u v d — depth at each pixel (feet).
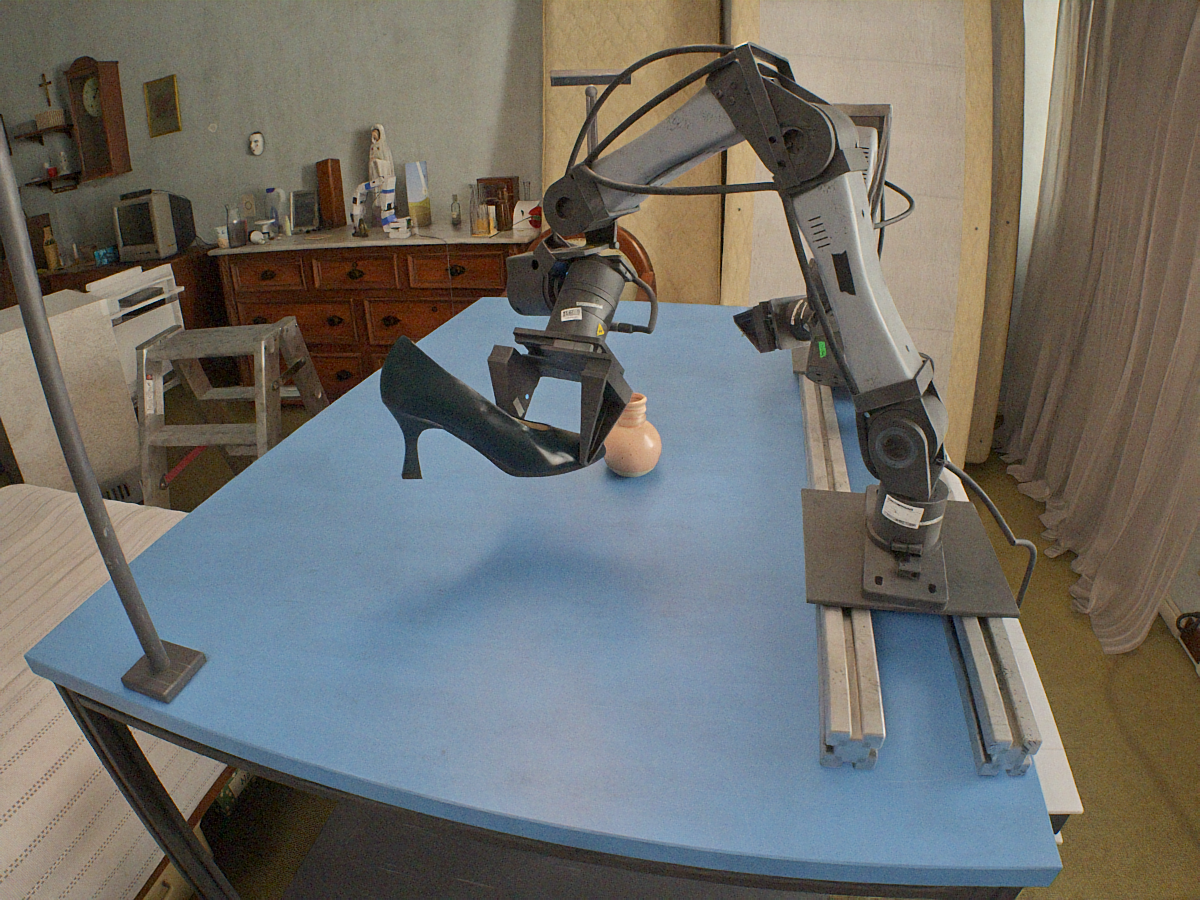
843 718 1.492
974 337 6.869
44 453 6.689
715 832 1.382
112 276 8.579
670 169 1.991
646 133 1.950
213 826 4.025
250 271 9.622
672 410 3.403
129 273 8.877
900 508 1.916
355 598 2.138
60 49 10.197
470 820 1.482
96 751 2.031
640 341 4.385
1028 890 3.427
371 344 9.661
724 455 2.964
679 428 3.217
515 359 2.302
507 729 1.666
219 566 2.283
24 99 10.823
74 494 4.516
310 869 3.110
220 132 10.418
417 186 9.550
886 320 1.796
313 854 3.195
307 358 6.338
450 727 1.670
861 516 2.220
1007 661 1.600
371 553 2.363
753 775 1.515
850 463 2.870
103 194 11.437
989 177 6.469
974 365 6.937
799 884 1.399
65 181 11.485
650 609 2.077
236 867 3.761
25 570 3.643
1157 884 3.307
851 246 1.735
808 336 3.091
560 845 1.525
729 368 3.918
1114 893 3.300
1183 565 5.289
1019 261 8.778
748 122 1.723
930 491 1.838
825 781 1.482
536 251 2.391
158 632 1.951
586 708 1.727
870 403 1.842
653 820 1.418
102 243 11.949
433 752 1.596
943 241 6.753
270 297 9.754
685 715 1.696
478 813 1.460
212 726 1.627
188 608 2.067
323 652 1.909
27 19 10.041
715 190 1.758
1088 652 5.242
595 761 1.573
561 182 2.195
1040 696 1.648
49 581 3.562
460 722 1.685
